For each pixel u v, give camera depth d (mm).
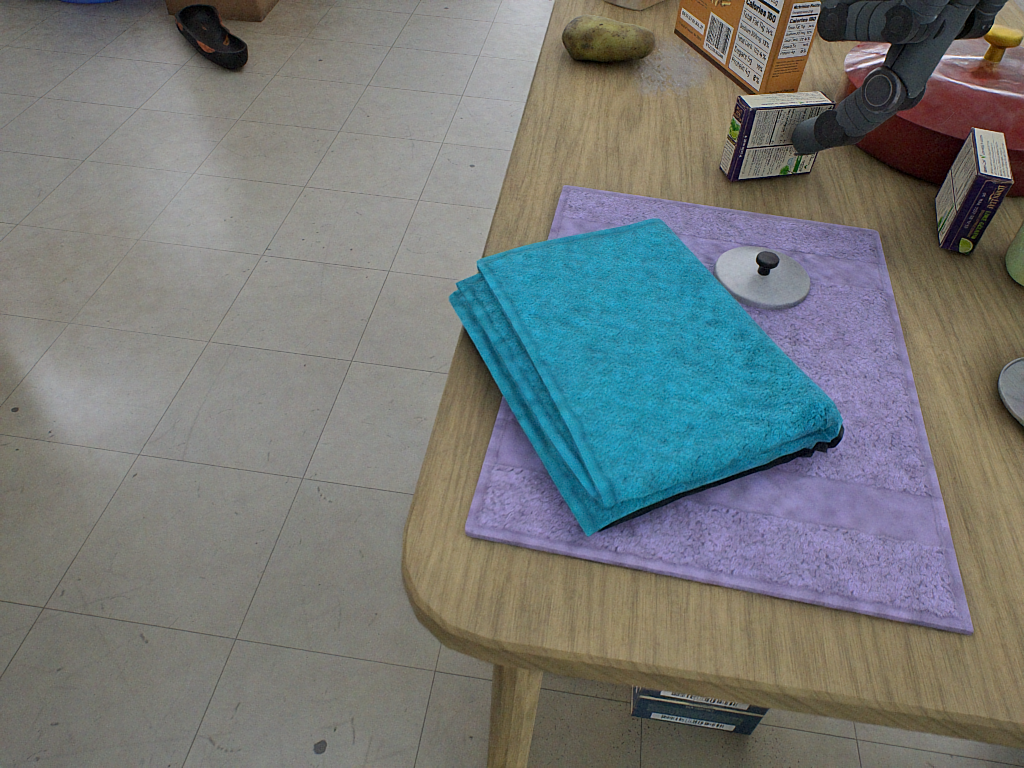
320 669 1138
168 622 1178
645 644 403
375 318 1685
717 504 463
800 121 699
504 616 411
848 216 697
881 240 673
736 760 1074
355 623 1190
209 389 1517
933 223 695
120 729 1067
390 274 1794
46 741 1052
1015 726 384
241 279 1758
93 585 1216
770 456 454
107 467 1376
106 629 1166
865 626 416
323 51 2624
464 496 464
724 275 610
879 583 430
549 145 763
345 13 2862
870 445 501
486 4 2984
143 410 1472
